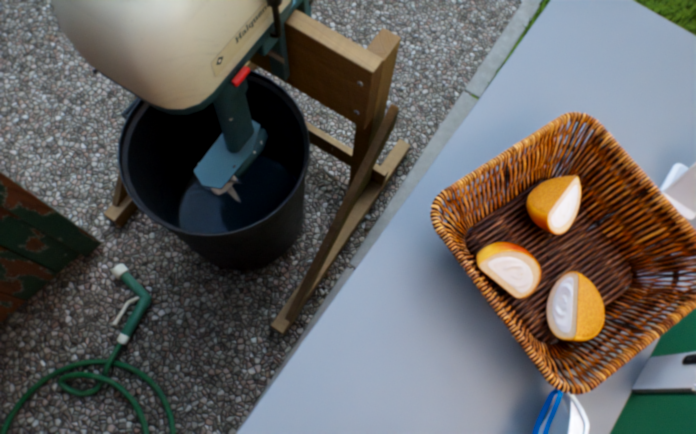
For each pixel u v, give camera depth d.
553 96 1.045
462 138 1.004
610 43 1.094
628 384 0.876
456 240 0.872
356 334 0.876
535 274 0.857
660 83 1.069
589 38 1.095
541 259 0.926
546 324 0.891
